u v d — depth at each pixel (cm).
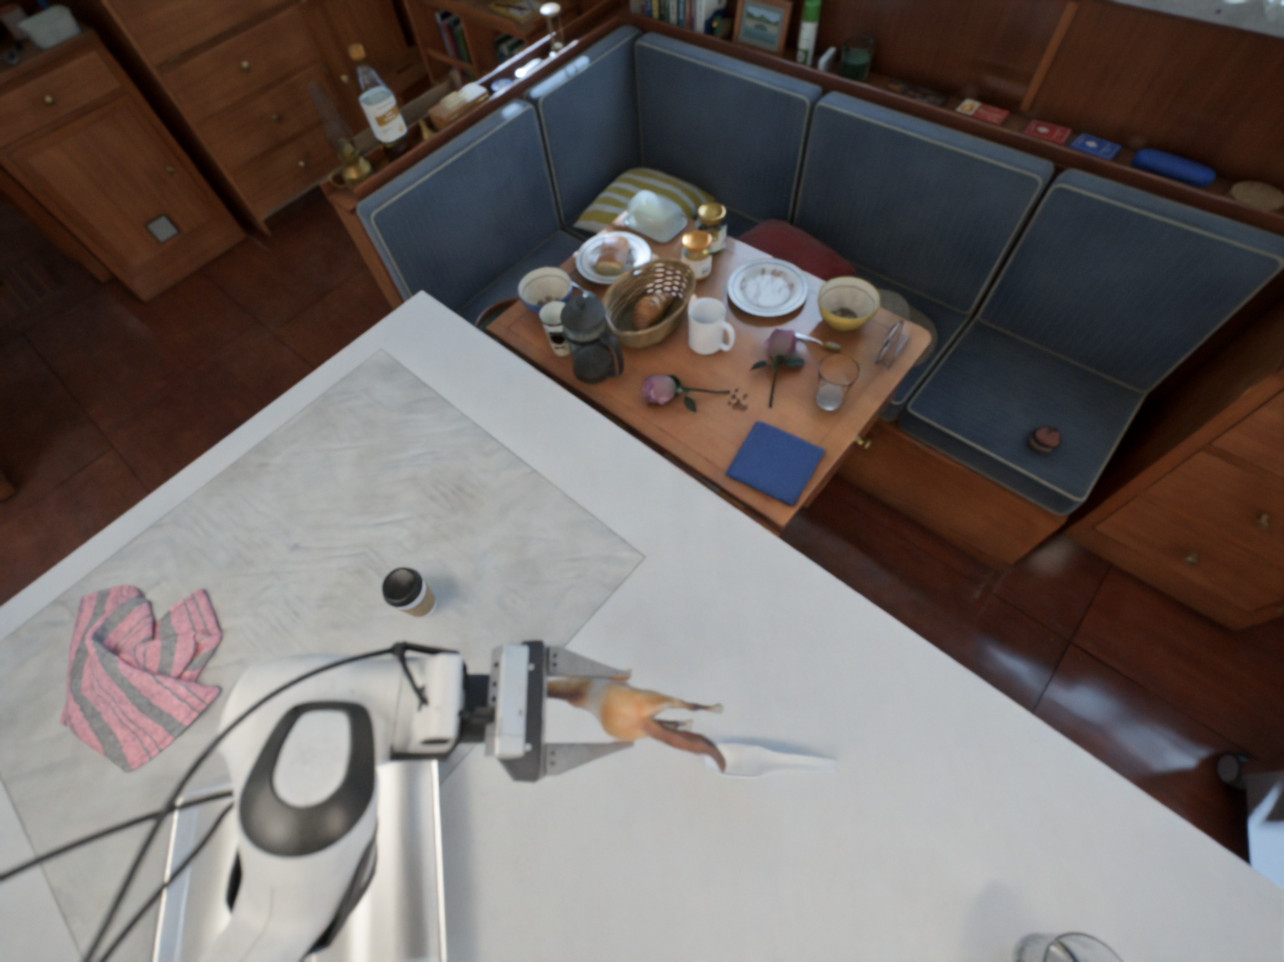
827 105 157.7
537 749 54.1
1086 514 171.2
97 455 234.6
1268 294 140.7
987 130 143.7
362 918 81.0
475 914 80.4
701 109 184.2
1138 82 130.4
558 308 136.6
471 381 127.3
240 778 43.0
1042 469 147.1
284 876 40.9
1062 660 165.5
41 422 246.2
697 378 135.1
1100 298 144.8
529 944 78.2
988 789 82.1
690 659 94.4
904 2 149.0
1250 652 162.1
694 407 128.4
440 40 256.8
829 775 84.7
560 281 148.7
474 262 185.7
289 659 50.5
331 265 279.1
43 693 101.4
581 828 84.2
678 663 94.3
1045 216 140.5
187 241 277.0
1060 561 179.1
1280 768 132.4
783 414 128.1
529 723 54.9
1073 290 147.5
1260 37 114.7
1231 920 73.0
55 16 216.7
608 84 188.0
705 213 147.2
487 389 125.8
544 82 175.9
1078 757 83.0
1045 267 148.3
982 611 174.0
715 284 149.3
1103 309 146.0
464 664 54.3
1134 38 126.2
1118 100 134.7
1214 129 127.6
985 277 161.0
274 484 118.6
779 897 78.3
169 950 77.1
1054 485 145.3
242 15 241.0
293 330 259.6
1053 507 148.9
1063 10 130.5
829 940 75.6
